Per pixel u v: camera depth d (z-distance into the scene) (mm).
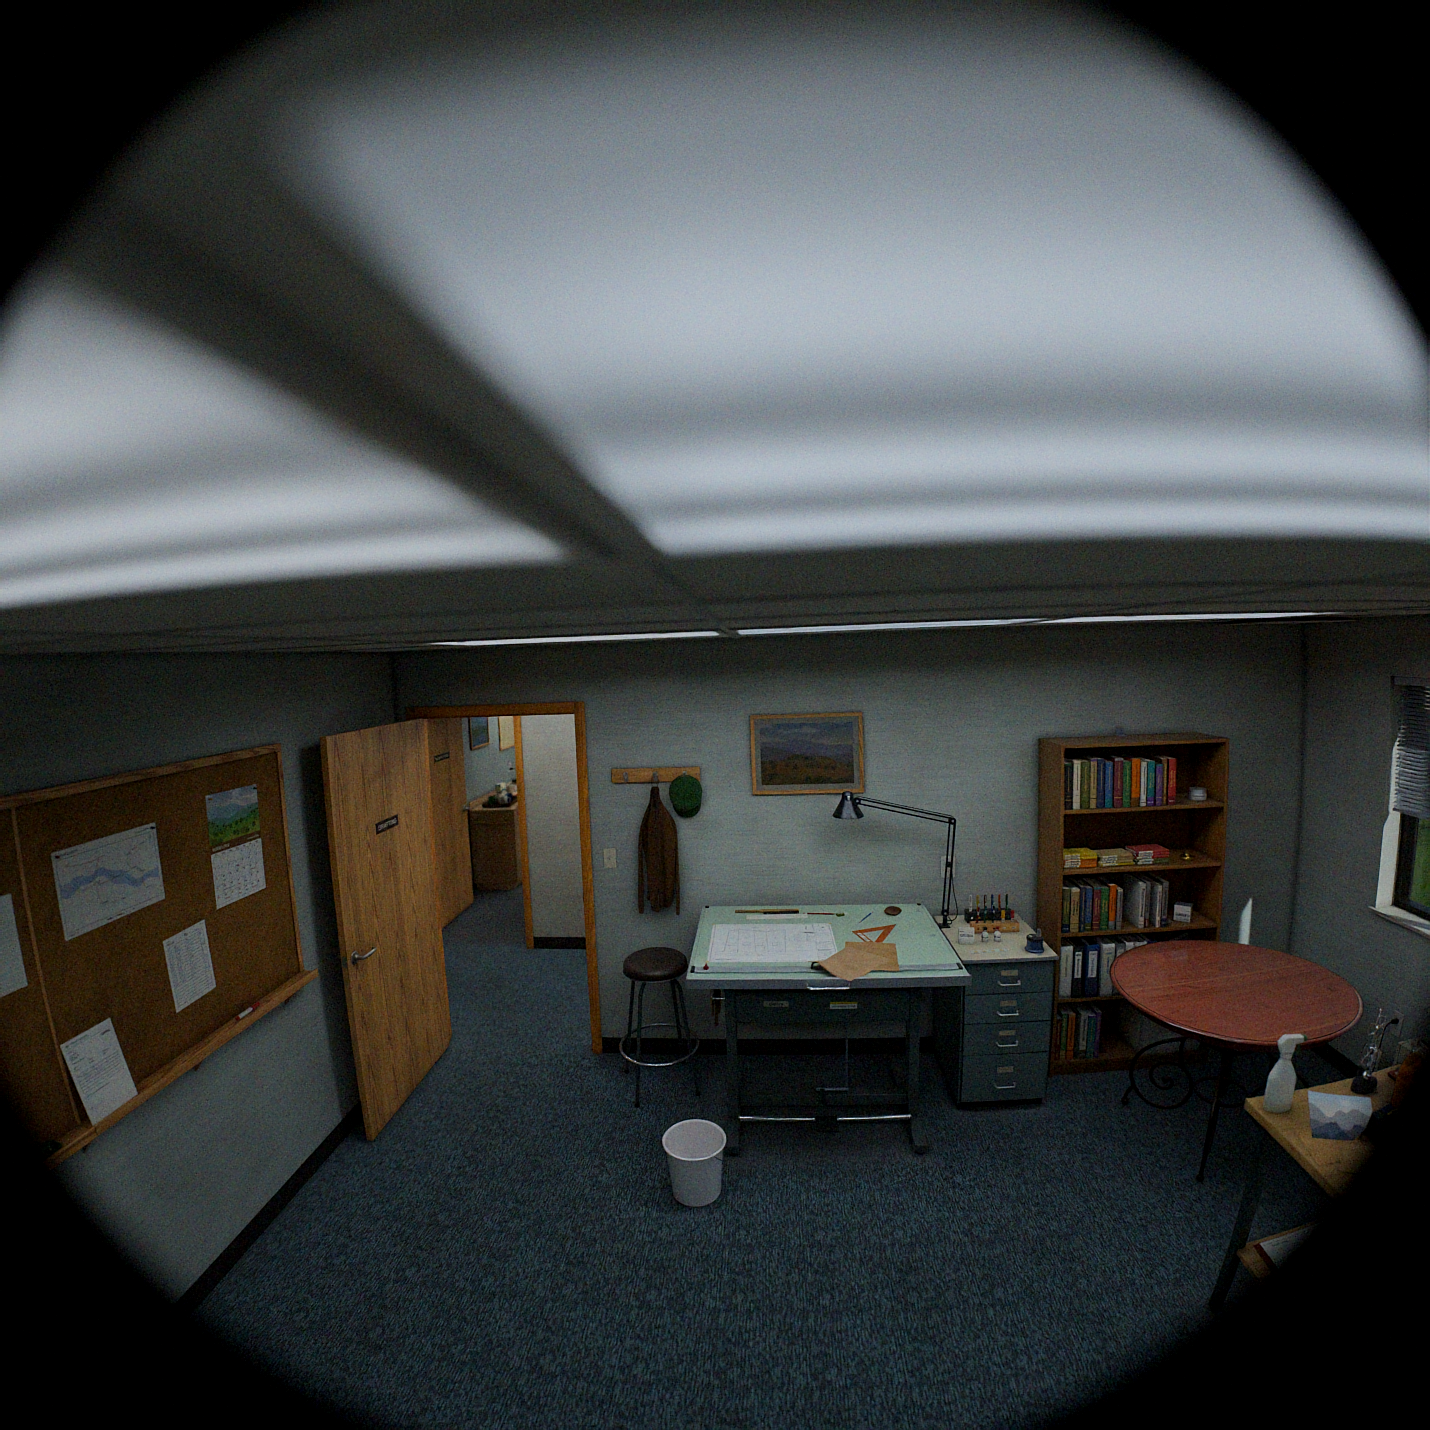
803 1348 2112
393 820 3680
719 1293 2372
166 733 2380
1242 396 248
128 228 127
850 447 323
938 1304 2247
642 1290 2394
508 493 382
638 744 3974
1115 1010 3828
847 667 3851
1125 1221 2514
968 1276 2360
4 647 1422
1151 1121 3119
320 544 504
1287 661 3645
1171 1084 3124
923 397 259
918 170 128
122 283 139
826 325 199
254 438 264
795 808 3924
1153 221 140
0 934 1645
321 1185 2913
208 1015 2459
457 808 6570
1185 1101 3078
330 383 216
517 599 1103
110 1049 1972
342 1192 2878
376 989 3414
